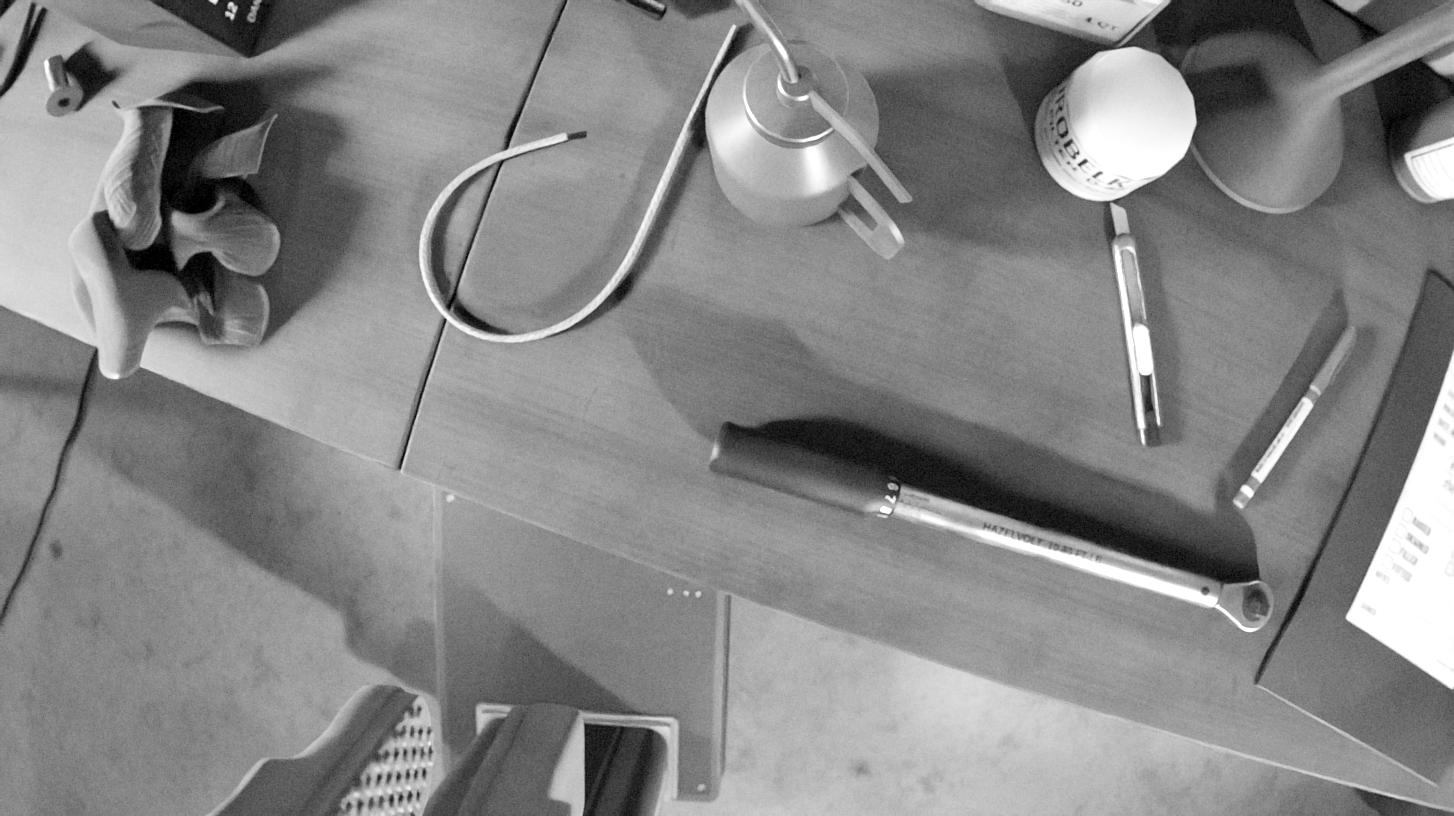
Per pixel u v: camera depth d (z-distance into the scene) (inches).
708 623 47.96
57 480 58.92
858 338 21.12
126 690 60.13
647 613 48.05
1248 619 20.53
